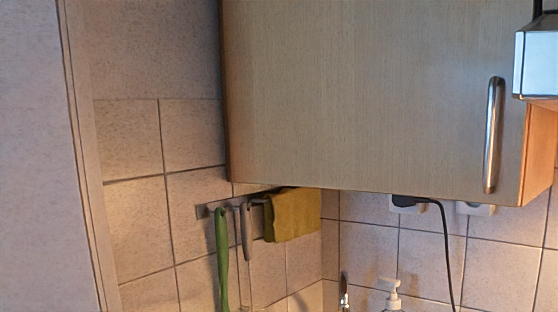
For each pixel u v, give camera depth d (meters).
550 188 0.817
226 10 0.689
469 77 0.534
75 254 0.602
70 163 0.562
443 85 0.555
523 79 0.385
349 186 0.677
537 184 0.651
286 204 0.925
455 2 0.510
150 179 0.695
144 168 0.682
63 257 0.595
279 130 0.711
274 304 1.031
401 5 0.546
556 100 0.394
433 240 0.982
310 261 1.116
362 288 1.122
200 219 0.796
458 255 0.961
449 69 0.543
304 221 0.997
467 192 0.585
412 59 0.564
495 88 0.497
